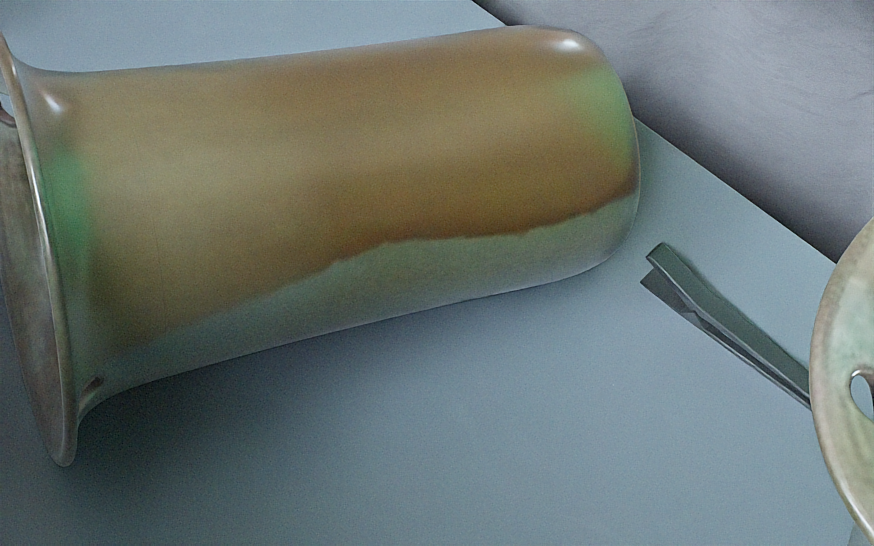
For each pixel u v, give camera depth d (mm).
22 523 807
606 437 828
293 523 807
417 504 811
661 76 1085
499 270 803
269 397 840
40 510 810
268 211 749
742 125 1083
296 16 958
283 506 811
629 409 835
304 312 775
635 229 887
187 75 771
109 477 819
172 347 757
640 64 1073
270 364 849
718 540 801
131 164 733
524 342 854
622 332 857
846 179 1076
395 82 781
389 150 767
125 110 746
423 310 864
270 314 767
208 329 758
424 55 797
